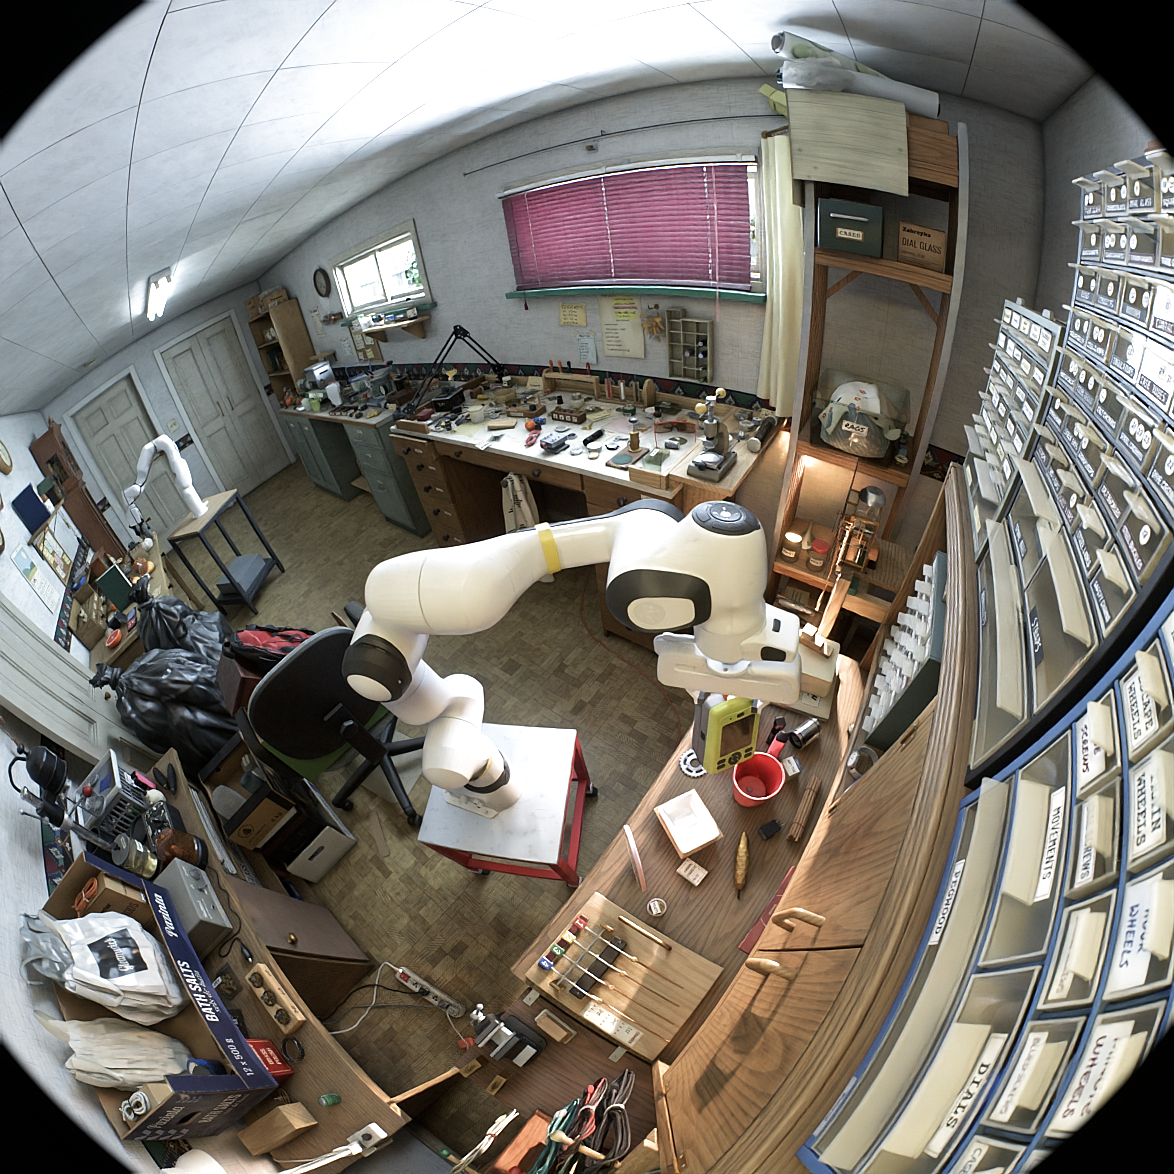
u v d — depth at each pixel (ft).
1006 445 1.228
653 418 5.327
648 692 6.077
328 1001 3.043
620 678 6.305
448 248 5.986
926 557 2.412
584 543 1.834
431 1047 2.894
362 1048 2.779
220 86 0.794
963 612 1.250
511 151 4.153
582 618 7.196
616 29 1.457
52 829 1.627
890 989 0.547
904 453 3.372
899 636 2.649
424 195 5.351
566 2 1.055
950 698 1.066
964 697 1.026
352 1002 3.216
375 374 7.978
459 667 6.782
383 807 5.164
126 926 1.205
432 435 6.101
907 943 0.614
